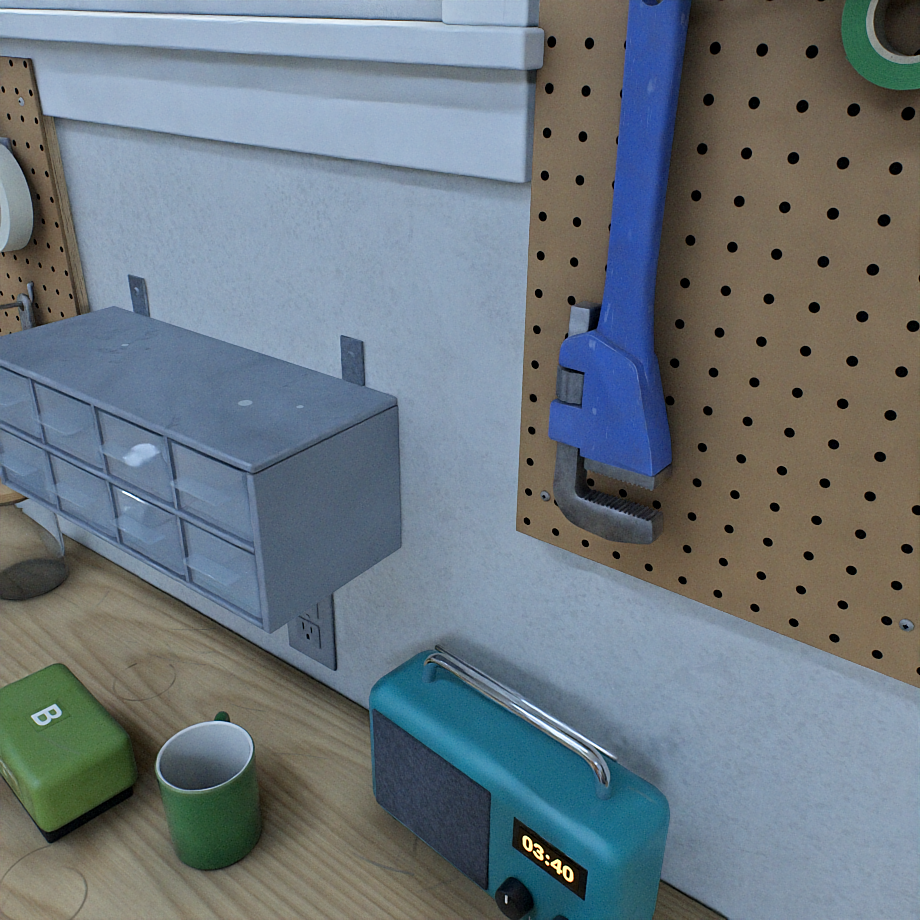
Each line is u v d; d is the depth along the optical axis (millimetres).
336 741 902
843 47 440
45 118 897
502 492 717
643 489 606
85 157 897
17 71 875
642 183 494
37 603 1102
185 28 680
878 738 592
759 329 517
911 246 453
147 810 824
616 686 718
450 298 677
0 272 1043
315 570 726
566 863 633
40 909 734
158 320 917
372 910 736
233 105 720
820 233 478
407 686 748
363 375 763
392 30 568
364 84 633
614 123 525
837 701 601
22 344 850
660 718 702
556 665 751
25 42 860
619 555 639
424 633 844
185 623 1069
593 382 548
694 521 591
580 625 718
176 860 777
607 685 724
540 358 619
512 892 674
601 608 698
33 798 749
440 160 617
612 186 540
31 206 926
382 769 770
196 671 993
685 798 717
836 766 620
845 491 521
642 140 486
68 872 765
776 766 651
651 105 477
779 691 626
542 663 761
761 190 488
